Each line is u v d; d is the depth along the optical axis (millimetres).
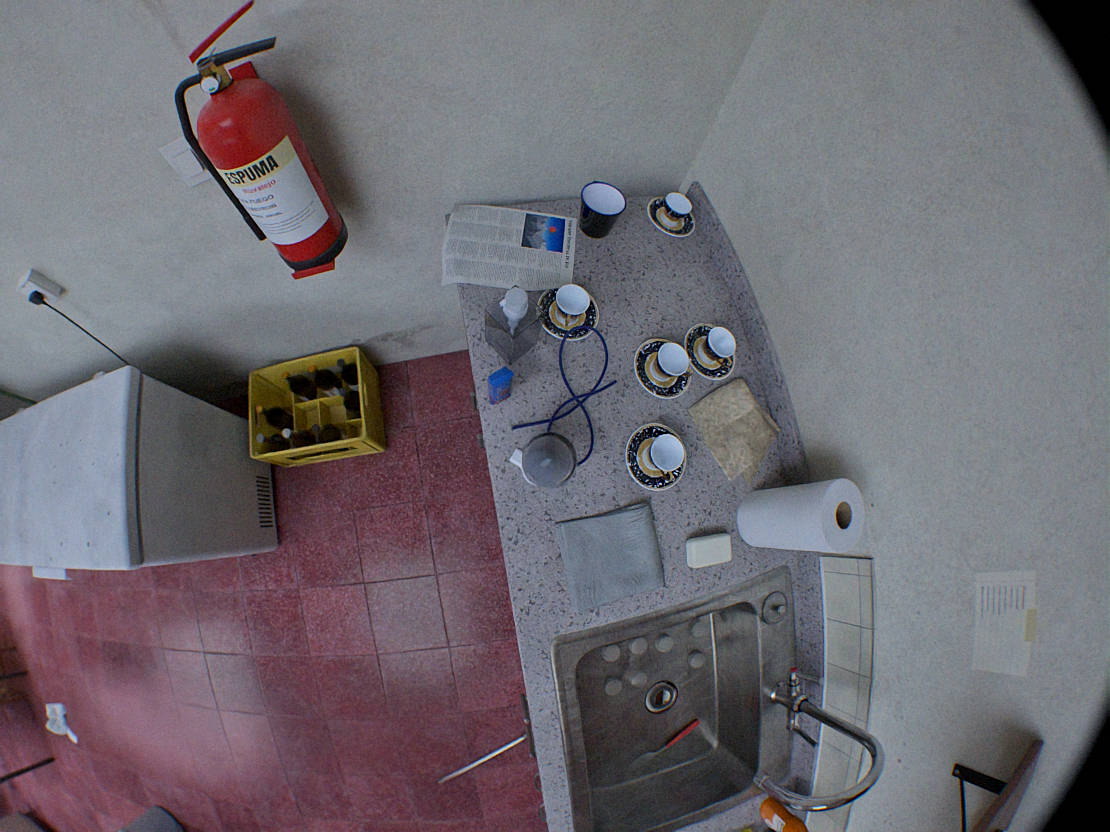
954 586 254
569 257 774
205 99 429
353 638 1456
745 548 633
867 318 410
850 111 297
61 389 1137
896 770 248
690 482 667
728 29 390
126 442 788
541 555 653
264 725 1363
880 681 362
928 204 239
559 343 733
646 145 701
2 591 1495
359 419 1518
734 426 673
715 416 682
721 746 660
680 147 702
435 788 1288
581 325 716
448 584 1495
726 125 585
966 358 241
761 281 651
